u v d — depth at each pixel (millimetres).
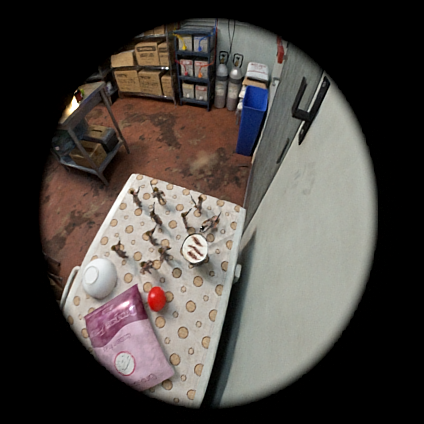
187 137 2153
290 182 434
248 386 308
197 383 417
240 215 676
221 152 2035
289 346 224
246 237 992
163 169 1889
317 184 278
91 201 1675
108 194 1720
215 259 590
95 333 408
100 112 2481
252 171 1706
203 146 2078
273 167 703
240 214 678
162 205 688
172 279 555
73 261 1373
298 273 271
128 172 1863
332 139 249
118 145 1778
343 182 201
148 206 684
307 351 177
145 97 2655
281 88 929
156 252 597
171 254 595
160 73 2143
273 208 548
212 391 639
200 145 2086
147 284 545
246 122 1637
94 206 1648
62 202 1663
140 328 428
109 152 1727
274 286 364
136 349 400
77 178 1822
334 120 247
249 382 313
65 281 1281
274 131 883
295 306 248
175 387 408
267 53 1826
